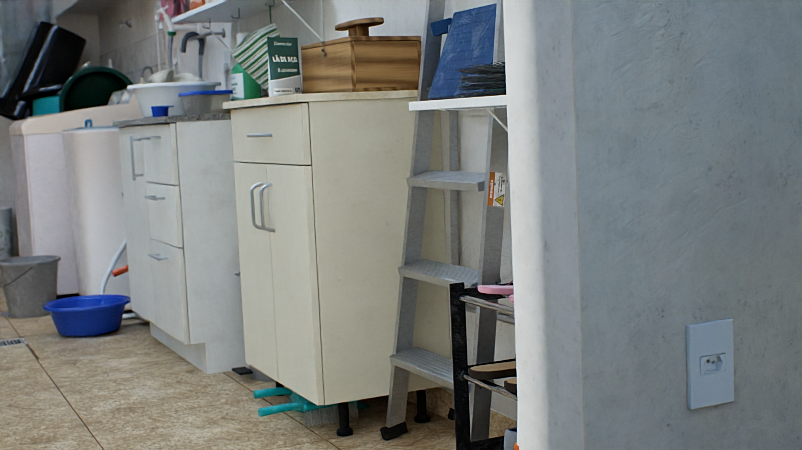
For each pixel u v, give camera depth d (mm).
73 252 5539
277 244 3046
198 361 3825
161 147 3761
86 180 4931
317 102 2804
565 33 1504
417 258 2861
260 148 3112
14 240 7081
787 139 1663
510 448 2186
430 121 2839
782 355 1688
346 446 2838
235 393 3456
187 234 3674
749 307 1653
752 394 1667
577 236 1518
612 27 1514
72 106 6277
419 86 2828
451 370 2620
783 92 1654
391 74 2903
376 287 2908
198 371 3792
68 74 6798
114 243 4984
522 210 1642
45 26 6722
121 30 6566
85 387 3625
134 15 6217
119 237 4990
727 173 1617
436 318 2990
